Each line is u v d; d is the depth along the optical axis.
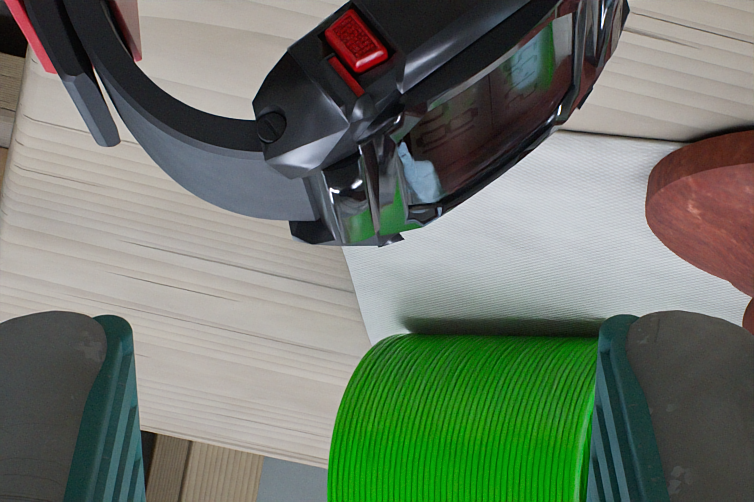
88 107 0.248
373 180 0.241
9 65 2.506
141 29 0.384
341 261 0.500
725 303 0.479
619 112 0.384
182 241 0.505
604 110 0.385
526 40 0.231
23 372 0.163
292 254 0.501
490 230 0.456
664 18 0.343
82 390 0.162
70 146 0.452
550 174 0.417
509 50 0.229
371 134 0.228
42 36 0.242
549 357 0.499
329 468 0.505
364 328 0.553
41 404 0.160
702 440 0.156
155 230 0.501
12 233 0.523
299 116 0.229
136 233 0.505
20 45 2.721
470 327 0.530
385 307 0.526
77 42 0.255
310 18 0.367
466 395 0.497
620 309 0.496
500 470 0.484
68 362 0.163
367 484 0.500
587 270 0.472
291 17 0.368
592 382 0.486
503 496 0.483
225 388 0.645
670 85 0.369
